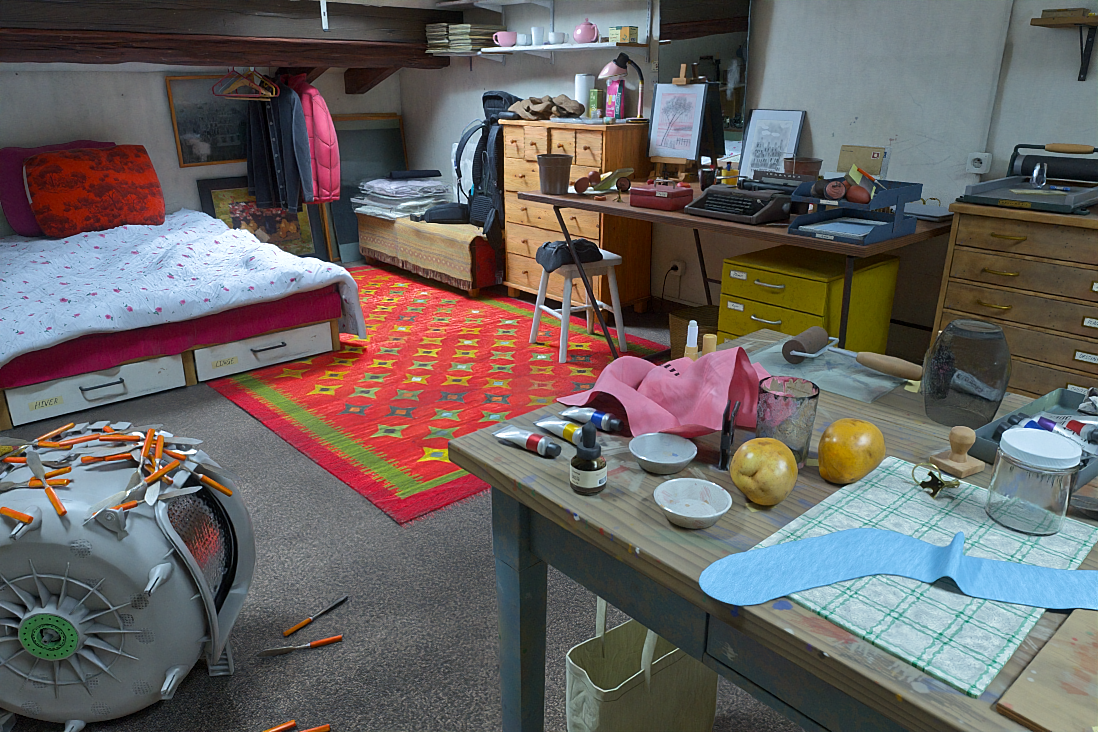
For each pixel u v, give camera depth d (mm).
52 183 3997
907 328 3243
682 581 753
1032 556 770
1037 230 2295
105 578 1350
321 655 1710
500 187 4472
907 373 1202
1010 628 668
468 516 2259
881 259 2722
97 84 4338
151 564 1363
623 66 3864
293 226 5253
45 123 4221
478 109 4997
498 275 4494
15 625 1366
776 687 762
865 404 1143
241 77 4553
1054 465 772
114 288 3039
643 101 3996
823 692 720
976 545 788
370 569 2012
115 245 3946
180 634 1413
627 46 3778
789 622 681
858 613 687
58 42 3640
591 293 3326
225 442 2714
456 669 1671
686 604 833
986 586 720
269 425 2837
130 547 1348
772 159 3472
